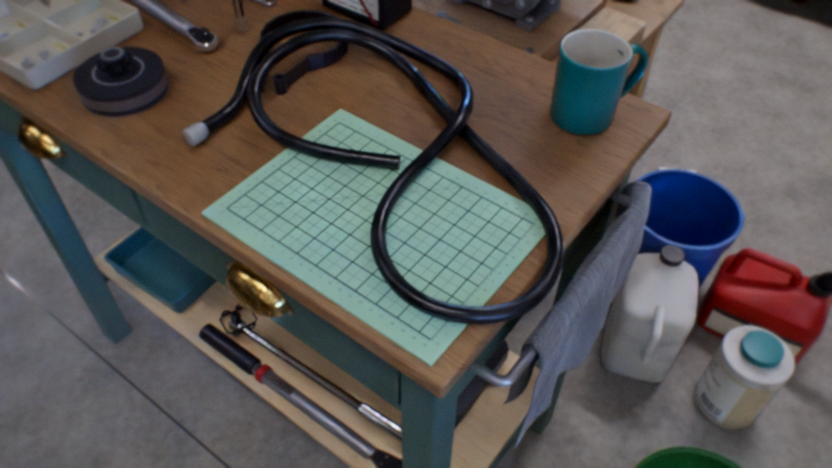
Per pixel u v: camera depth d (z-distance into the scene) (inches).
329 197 29.32
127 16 36.87
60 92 34.42
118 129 32.53
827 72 88.74
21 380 59.33
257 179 30.05
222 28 38.23
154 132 32.39
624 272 36.48
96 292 56.80
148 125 32.73
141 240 56.73
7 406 57.72
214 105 33.73
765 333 52.39
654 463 44.74
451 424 30.23
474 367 27.65
